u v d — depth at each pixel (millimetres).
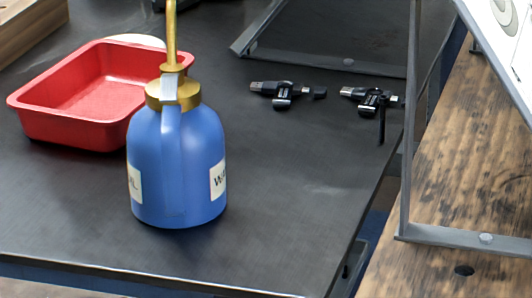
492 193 967
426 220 919
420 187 966
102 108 1036
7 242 840
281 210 913
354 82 1143
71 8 1250
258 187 943
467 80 1171
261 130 1033
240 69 1147
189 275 823
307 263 850
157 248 850
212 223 888
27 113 959
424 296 825
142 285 882
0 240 842
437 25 1300
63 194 906
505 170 1006
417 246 884
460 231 901
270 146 1008
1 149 962
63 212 883
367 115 1076
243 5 1303
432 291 832
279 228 889
